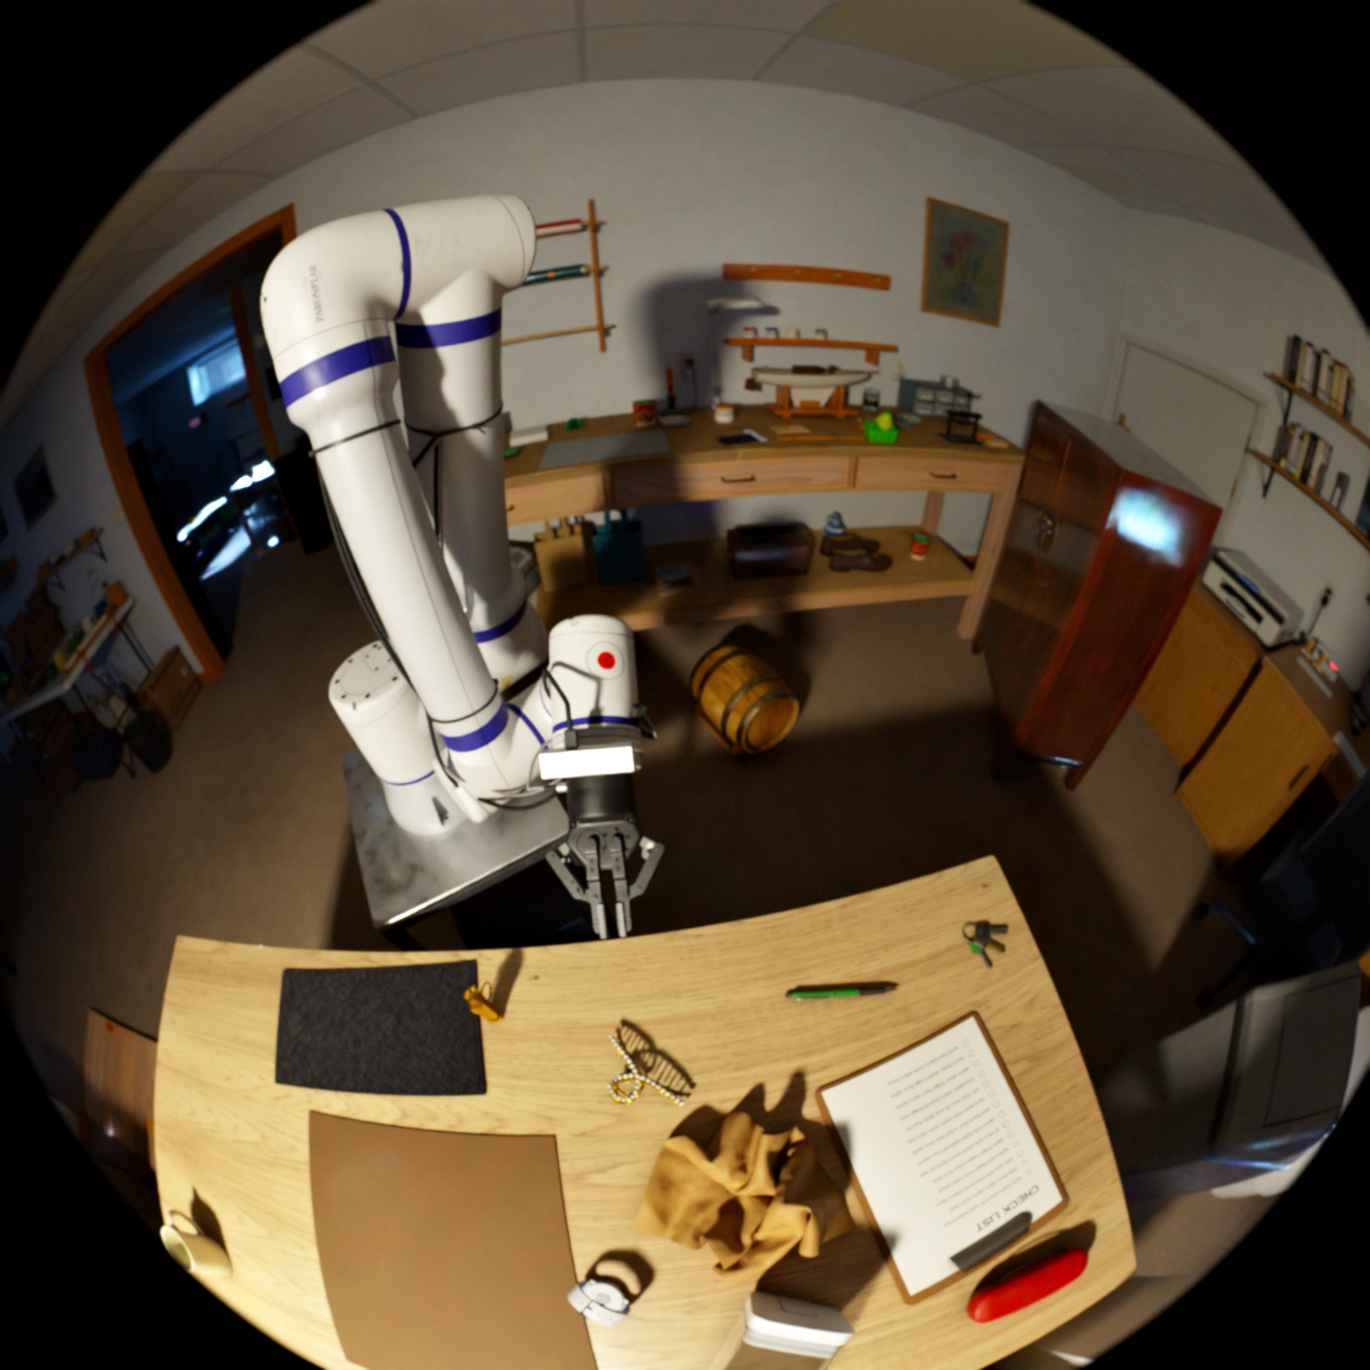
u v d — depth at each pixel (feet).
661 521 7.430
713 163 4.044
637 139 3.699
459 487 1.762
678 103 3.377
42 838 4.177
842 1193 1.254
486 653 2.454
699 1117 1.520
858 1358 0.690
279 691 7.060
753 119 3.610
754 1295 0.940
